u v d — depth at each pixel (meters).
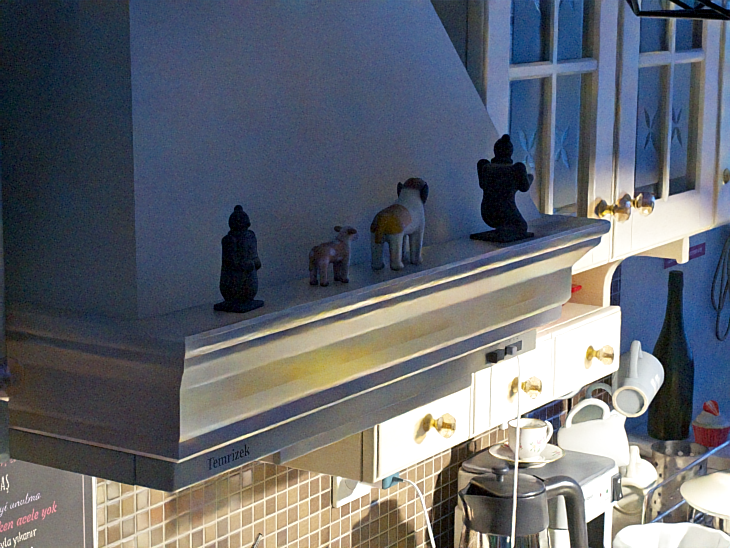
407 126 1.565
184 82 1.312
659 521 2.877
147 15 1.297
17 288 1.267
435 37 1.650
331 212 1.429
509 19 1.821
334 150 1.457
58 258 1.254
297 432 1.370
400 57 1.586
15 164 1.301
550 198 1.956
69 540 1.801
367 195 1.481
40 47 1.319
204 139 1.315
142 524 1.913
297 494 2.178
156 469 1.243
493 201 1.567
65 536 1.795
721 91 2.387
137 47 1.278
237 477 2.061
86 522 1.821
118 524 1.877
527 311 1.645
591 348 2.416
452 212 1.591
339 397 1.383
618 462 2.584
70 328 1.199
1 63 1.337
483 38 1.784
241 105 1.365
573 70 1.973
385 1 1.590
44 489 1.759
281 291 1.315
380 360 1.419
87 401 1.240
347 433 1.436
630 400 2.618
